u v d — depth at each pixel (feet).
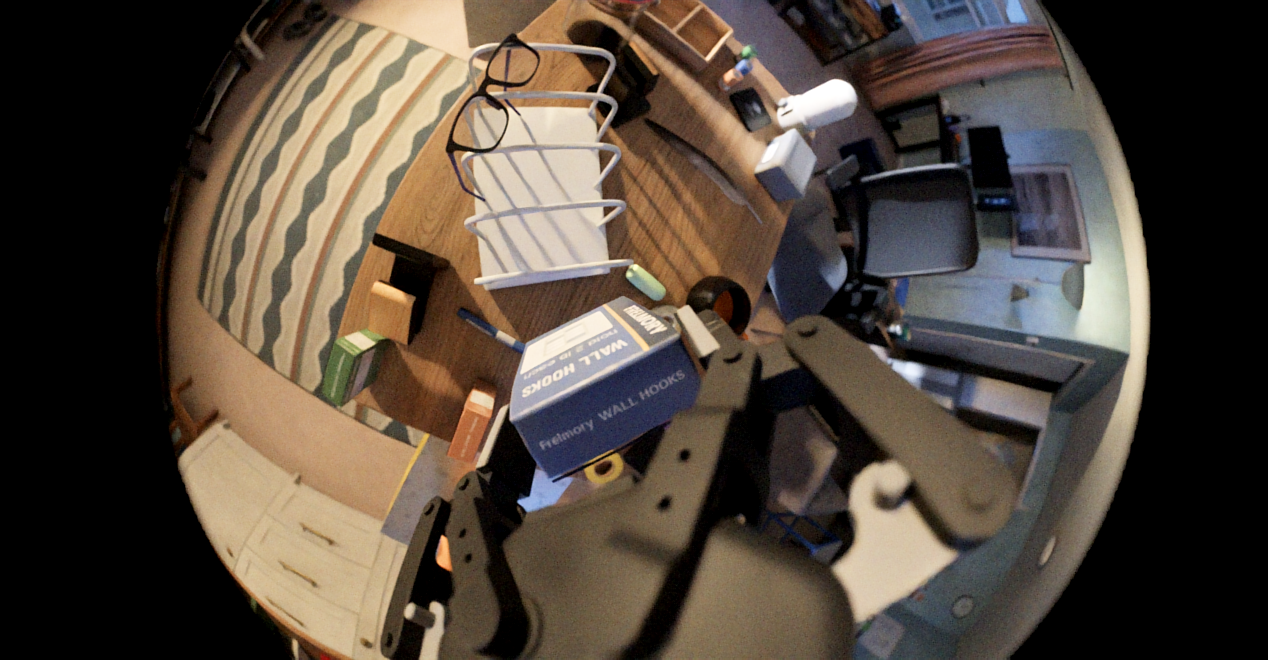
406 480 1.241
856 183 2.808
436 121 2.617
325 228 2.171
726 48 1.501
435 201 0.996
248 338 1.619
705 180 1.543
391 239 0.750
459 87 2.645
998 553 3.476
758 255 1.773
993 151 4.052
